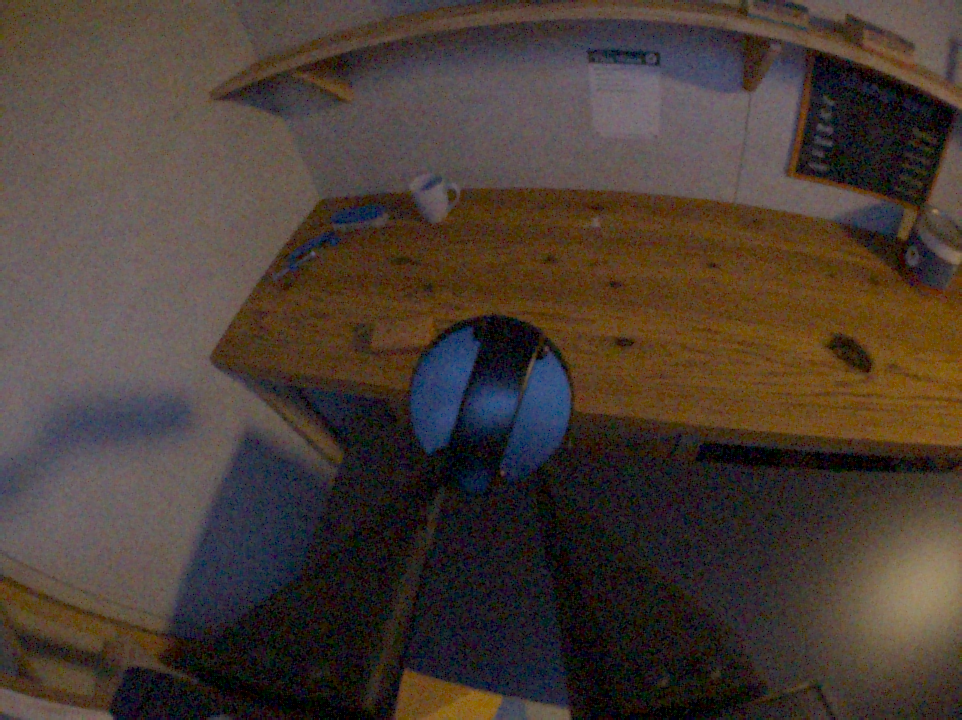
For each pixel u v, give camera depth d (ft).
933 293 1.973
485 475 0.371
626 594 0.266
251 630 0.213
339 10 2.376
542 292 2.692
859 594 1.249
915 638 0.978
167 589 2.531
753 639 1.320
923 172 1.853
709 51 2.056
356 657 0.207
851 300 2.189
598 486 1.886
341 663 0.201
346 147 3.472
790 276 2.402
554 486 0.448
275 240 3.552
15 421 1.448
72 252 1.754
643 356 2.284
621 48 2.258
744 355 2.153
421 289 2.915
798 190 2.603
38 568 1.470
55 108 1.322
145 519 2.412
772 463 3.827
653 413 2.081
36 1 0.760
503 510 1.908
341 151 3.518
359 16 2.411
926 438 1.546
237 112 2.783
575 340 2.432
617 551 0.321
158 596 2.432
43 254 1.551
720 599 1.465
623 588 0.273
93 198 1.814
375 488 2.084
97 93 1.574
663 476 1.845
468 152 3.284
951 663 0.762
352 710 0.175
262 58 2.772
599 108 2.682
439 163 3.436
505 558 1.777
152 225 2.316
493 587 1.711
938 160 1.687
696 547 1.624
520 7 1.783
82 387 1.938
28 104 1.119
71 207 1.673
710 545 1.612
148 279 2.369
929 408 1.629
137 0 1.499
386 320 2.668
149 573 2.385
